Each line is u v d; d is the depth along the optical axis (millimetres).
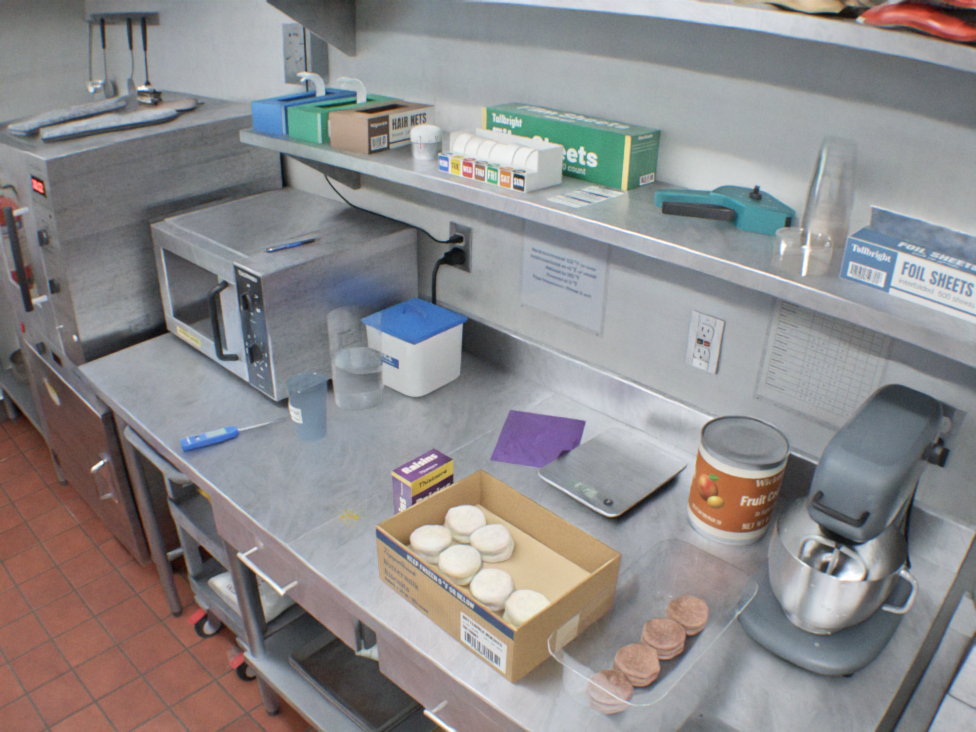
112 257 1909
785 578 1082
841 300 995
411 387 1764
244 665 2090
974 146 1048
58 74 2913
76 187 1766
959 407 1210
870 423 1068
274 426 1665
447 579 1122
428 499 1284
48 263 1909
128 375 1840
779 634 1133
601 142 1375
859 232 1045
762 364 1450
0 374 3120
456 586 1110
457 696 1160
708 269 1119
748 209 1192
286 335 1677
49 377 2368
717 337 1493
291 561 1349
